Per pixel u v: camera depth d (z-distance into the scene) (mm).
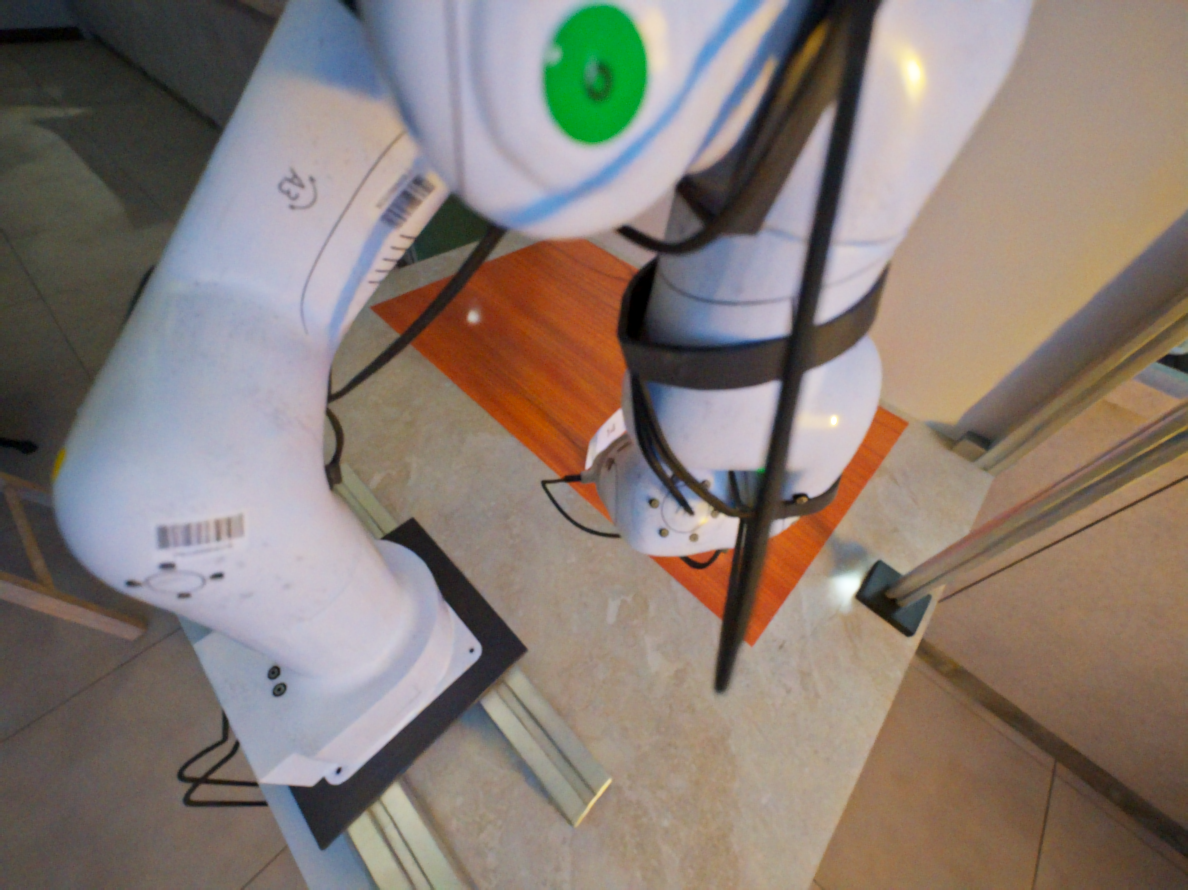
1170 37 374
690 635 445
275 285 210
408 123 89
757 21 87
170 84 3189
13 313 1796
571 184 94
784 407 81
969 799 1060
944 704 1187
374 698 284
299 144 180
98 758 969
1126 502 747
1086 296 485
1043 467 800
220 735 1011
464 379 642
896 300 611
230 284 201
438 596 334
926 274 572
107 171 2593
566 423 606
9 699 1020
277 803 343
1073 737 1049
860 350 198
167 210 2384
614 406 634
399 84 82
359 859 325
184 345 174
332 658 259
